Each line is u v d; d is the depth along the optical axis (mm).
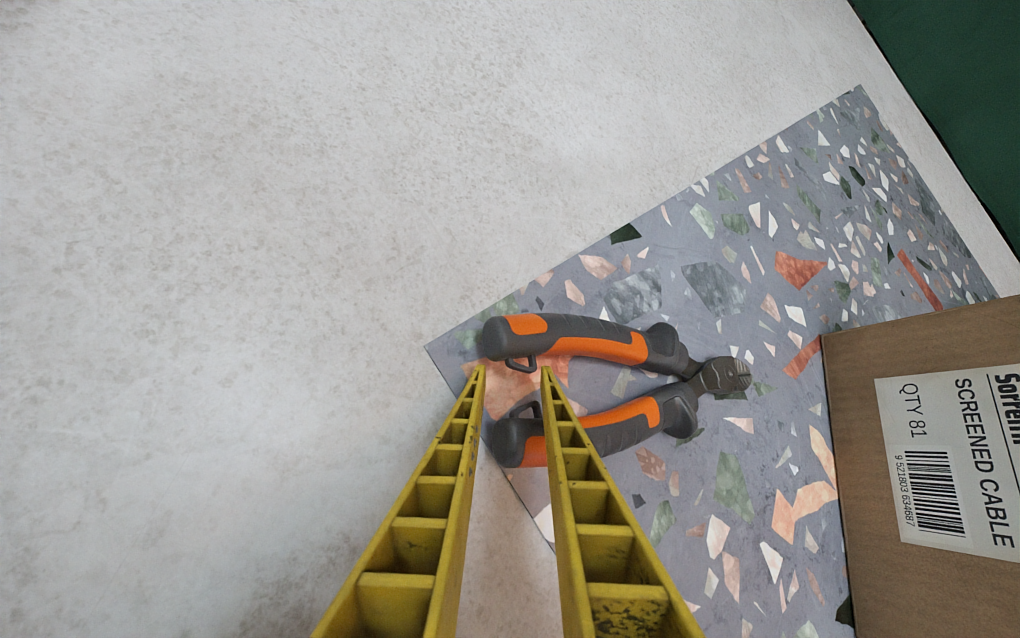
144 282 143
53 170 141
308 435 151
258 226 164
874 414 262
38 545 115
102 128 151
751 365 266
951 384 234
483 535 167
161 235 149
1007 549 197
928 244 455
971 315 236
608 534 87
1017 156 549
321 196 179
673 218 275
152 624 120
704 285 269
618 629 76
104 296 137
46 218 137
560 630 170
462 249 201
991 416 216
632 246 251
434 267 192
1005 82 535
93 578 118
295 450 148
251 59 183
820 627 228
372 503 154
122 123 154
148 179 153
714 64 366
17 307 127
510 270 210
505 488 177
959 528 213
